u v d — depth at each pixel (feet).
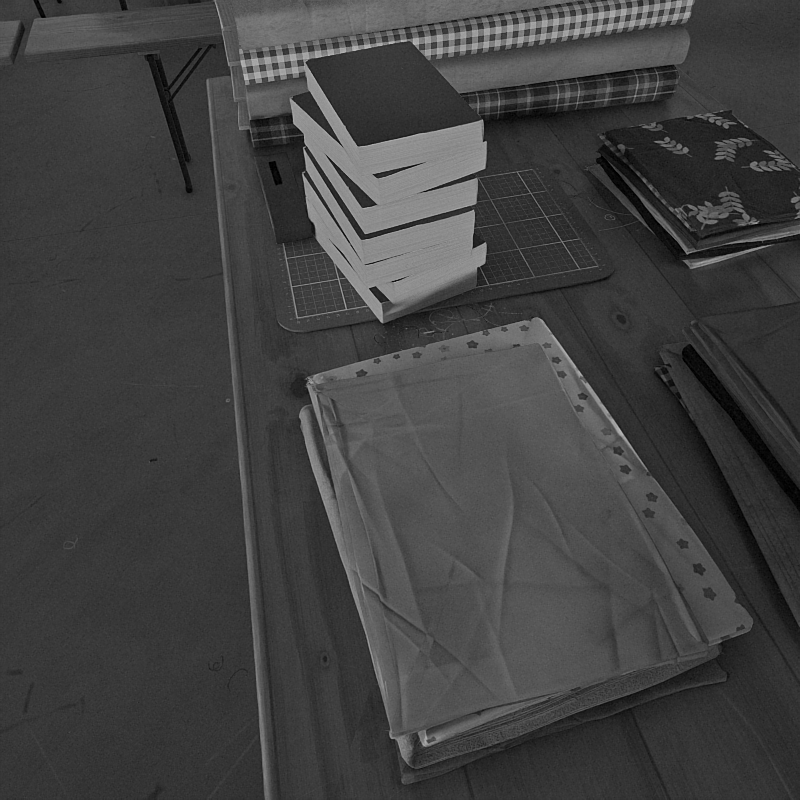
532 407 1.731
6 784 3.631
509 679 1.290
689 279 2.331
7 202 7.324
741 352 1.853
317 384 1.811
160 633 4.132
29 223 7.057
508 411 1.723
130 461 4.996
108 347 5.805
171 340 5.842
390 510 1.536
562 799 1.320
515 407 1.732
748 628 1.400
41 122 8.494
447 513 1.525
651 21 2.923
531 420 1.703
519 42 2.847
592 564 1.437
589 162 2.849
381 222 1.959
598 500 1.540
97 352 5.768
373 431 1.692
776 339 1.873
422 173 1.909
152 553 4.491
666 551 1.490
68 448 5.094
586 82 3.041
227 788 3.577
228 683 3.925
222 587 4.316
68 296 6.267
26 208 7.241
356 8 2.575
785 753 1.365
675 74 3.072
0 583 4.387
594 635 1.338
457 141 1.883
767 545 1.625
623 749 1.374
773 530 1.639
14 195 7.412
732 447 1.792
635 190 2.577
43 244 6.810
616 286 2.319
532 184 2.734
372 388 1.790
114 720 3.816
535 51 2.911
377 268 2.028
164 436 5.143
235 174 2.866
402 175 1.878
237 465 4.944
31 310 6.149
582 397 1.789
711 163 2.491
